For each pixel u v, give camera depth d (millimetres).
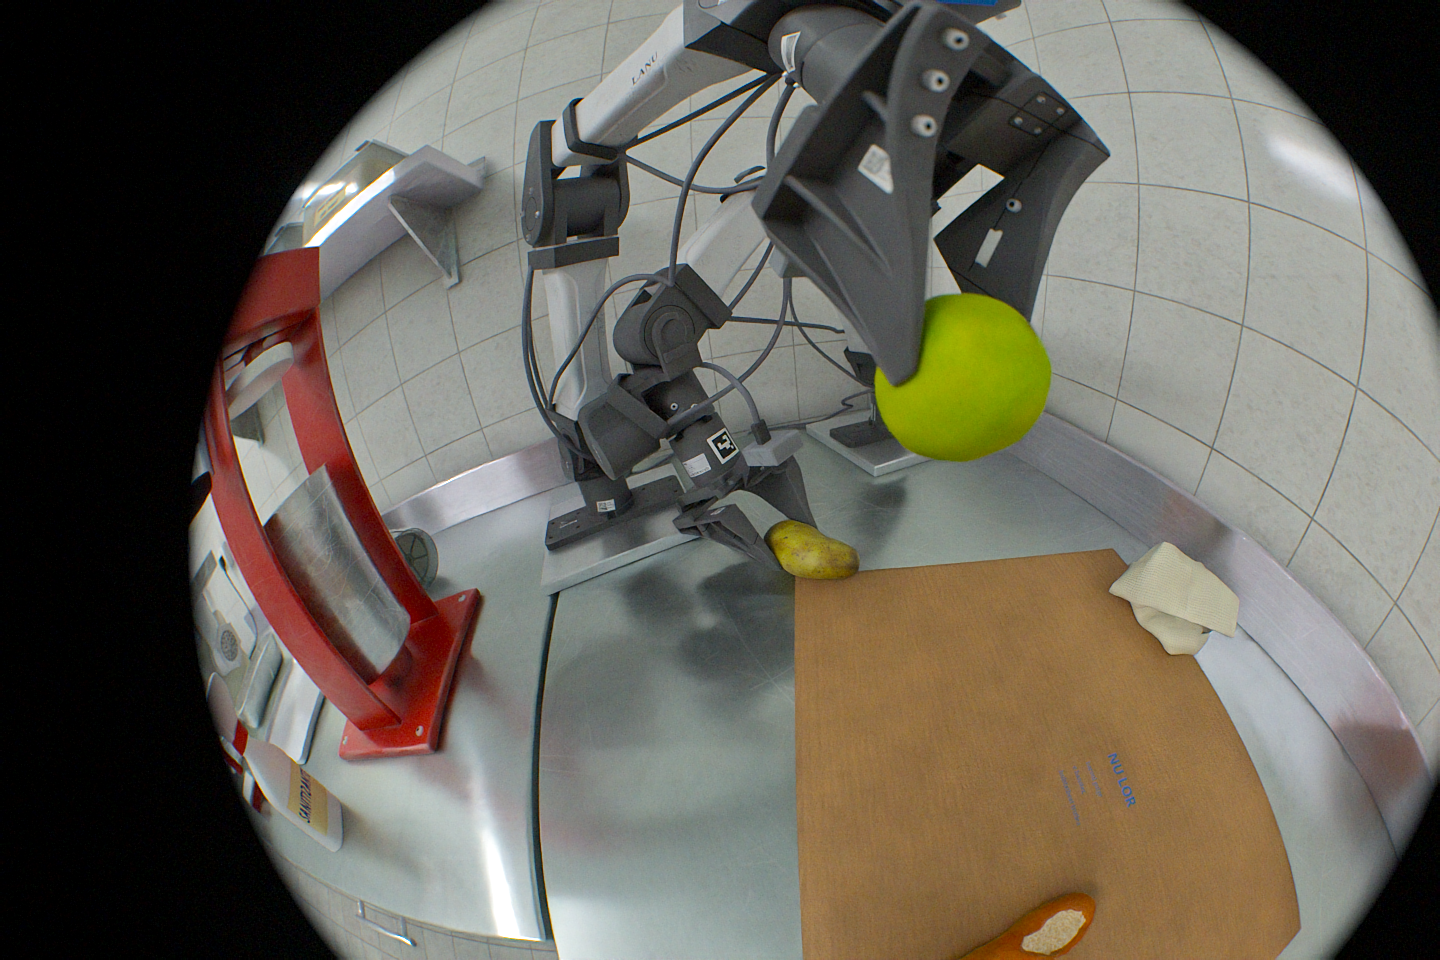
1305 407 171
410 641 286
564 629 337
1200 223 191
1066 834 177
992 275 138
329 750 136
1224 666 251
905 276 94
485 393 466
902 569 389
